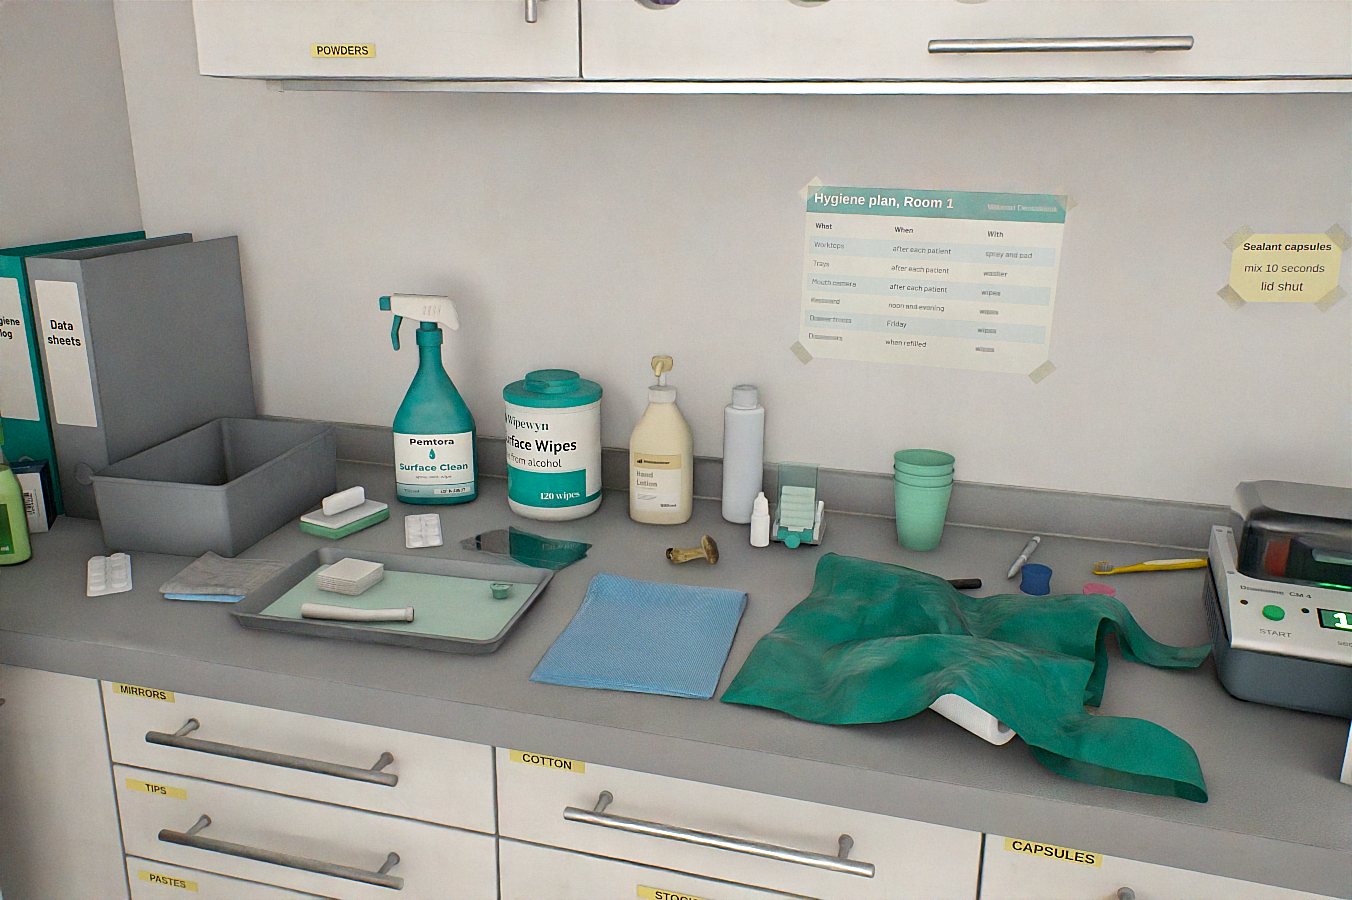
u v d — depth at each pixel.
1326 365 1.257
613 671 1.018
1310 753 0.913
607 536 1.355
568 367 1.516
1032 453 1.373
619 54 1.055
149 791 1.145
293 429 1.498
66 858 1.207
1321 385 1.264
